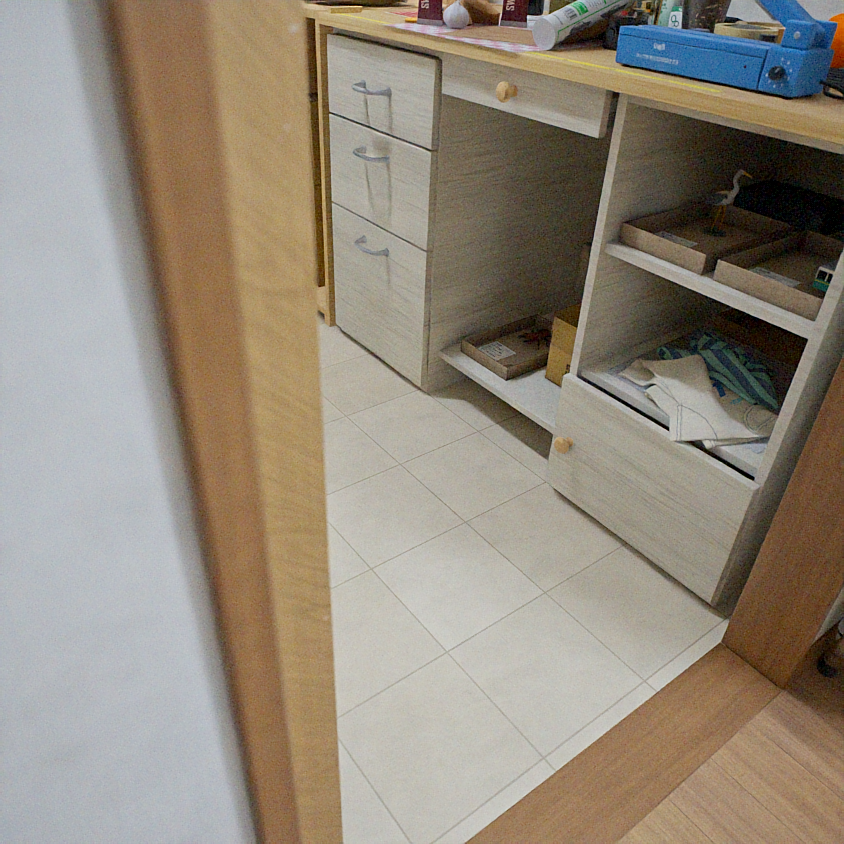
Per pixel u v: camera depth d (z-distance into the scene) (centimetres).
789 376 139.0
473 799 99.7
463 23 142.7
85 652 26.6
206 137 19.3
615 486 137.4
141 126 18.2
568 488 148.8
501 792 100.7
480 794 100.3
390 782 101.3
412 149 154.8
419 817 97.4
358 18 155.0
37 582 23.9
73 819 30.6
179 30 17.7
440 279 168.8
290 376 42.0
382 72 154.7
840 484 96.9
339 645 120.2
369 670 116.4
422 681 115.0
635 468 131.7
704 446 121.6
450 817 97.6
